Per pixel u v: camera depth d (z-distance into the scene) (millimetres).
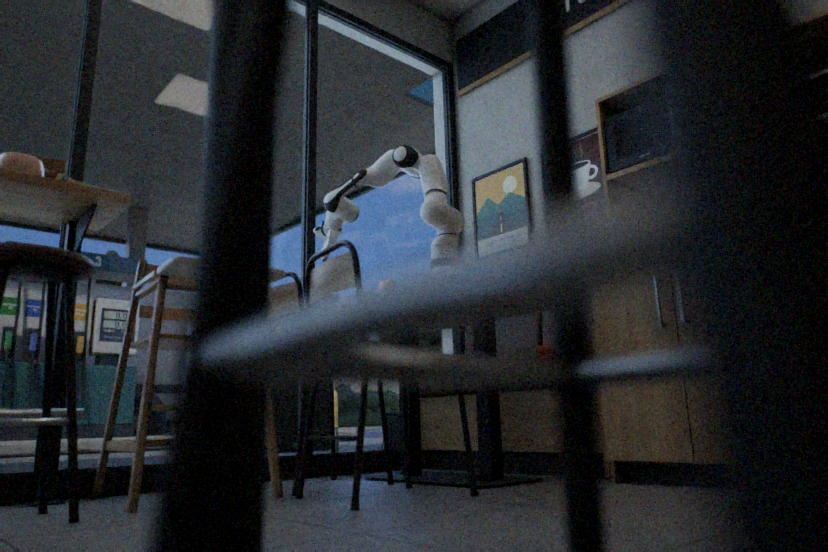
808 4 84
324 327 169
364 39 3938
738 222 75
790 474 65
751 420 68
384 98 5494
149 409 1990
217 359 240
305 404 2309
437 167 2693
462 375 347
